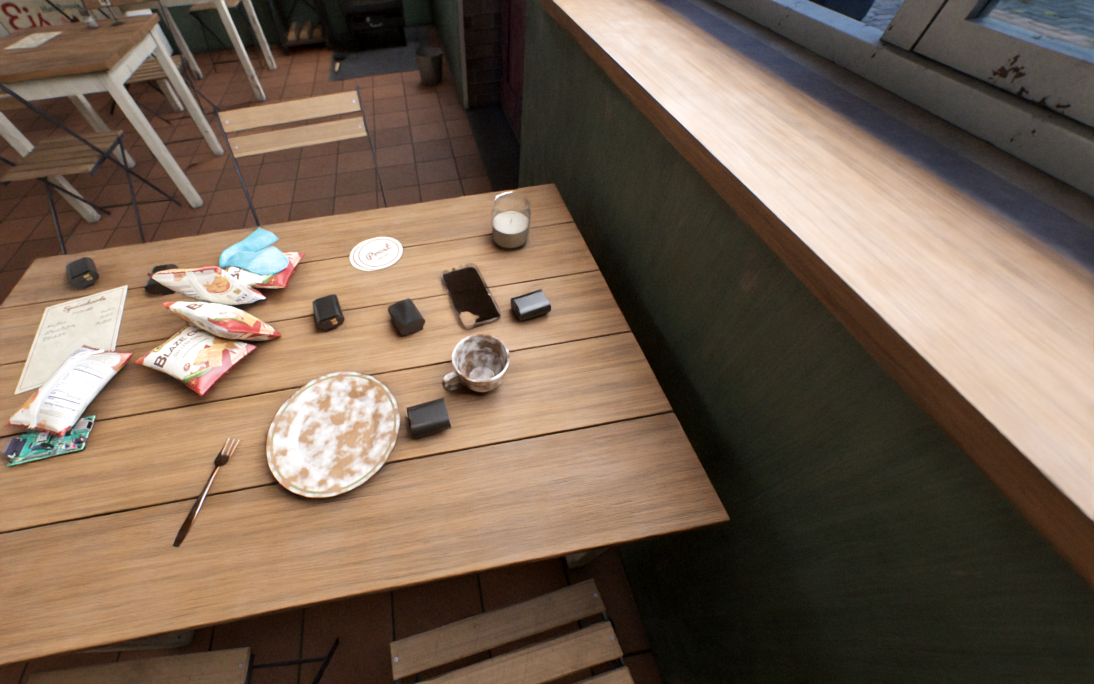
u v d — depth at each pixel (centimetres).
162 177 251.4
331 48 373.8
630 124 69.5
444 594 109.4
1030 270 33.4
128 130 294.7
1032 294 31.9
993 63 45.7
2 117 182.7
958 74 48.6
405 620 106.3
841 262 35.1
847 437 39.4
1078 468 24.0
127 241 213.4
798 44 65.8
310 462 57.1
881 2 369.1
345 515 53.3
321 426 60.4
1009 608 29.2
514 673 65.0
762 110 52.1
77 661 105.0
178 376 63.5
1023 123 42.9
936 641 34.5
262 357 69.9
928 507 33.4
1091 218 37.5
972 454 27.2
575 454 56.5
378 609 108.2
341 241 87.9
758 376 49.7
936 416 28.9
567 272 78.2
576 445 57.2
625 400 61.1
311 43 366.5
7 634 47.3
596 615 104.7
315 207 222.6
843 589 42.7
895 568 36.9
